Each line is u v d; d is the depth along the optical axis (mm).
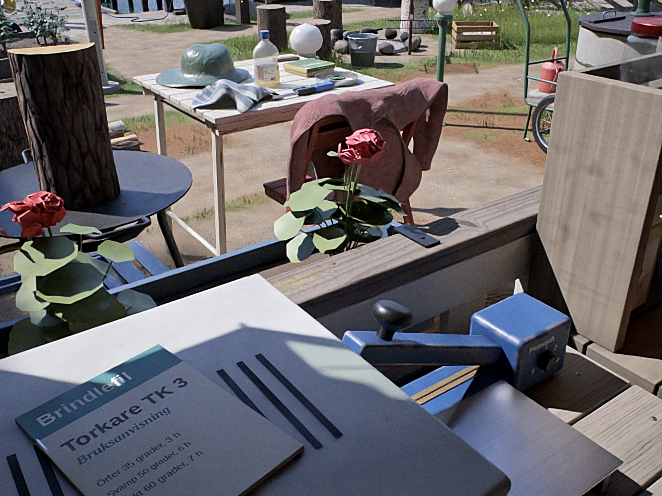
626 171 751
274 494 350
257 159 3719
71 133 1254
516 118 4367
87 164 1295
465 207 3083
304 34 2767
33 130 1255
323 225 983
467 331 888
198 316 505
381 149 832
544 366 747
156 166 1531
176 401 411
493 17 7810
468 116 4424
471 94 4943
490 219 876
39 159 1287
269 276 904
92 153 1295
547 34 6859
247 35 7434
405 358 643
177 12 8950
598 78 758
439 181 3380
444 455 373
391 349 625
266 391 424
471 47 6377
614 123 747
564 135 807
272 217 3014
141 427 391
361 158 819
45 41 5585
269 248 934
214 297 529
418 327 963
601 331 844
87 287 652
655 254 903
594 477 612
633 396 765
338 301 730
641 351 841
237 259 909
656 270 1027
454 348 687
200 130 4228
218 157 2082
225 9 9443
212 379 437
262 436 383
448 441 383
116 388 423
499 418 685
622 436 707
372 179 1895
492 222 868
